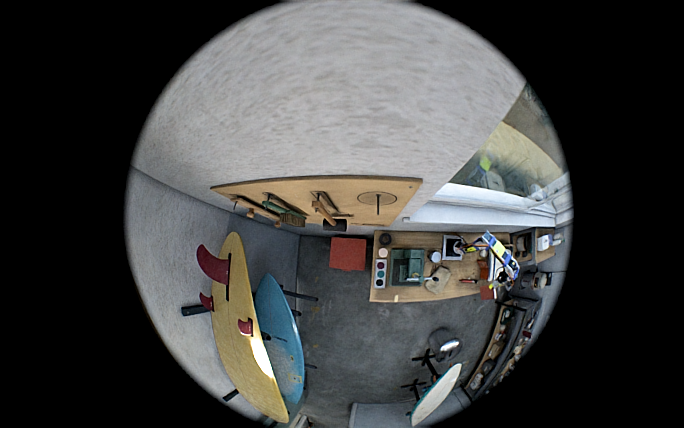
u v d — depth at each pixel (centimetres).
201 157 22.7
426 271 101.2
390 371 145.1
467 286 91.7
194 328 37.5
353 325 175.6
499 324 112.0
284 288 166.0
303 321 184.1
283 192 43.9
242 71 7.9
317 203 41.6
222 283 52.3
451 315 157.1
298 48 7.1
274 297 91.9
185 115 9.6
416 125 17.0
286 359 78.9
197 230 59.4
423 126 16.8
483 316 142.1
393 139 20.8
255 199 52.4
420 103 13.2
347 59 8.9
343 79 11.5
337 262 147.1
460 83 8.3
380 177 32.8
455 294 92.3
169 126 9.0
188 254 50.7
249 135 19.6
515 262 41.3
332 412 114.8
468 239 100.8
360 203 50.0
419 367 138.9
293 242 194.9
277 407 29.0
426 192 38.7
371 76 10.8
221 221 80.6
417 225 86.2
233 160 26.7
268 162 28.9
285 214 57.1
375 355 158.2
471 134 15.1
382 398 123.6
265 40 5.0
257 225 122.4
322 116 17.3
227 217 86.4
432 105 12.9
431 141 19.4
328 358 164.0
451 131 16.1
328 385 145.9
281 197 48.8
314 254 205.7
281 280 160.8
